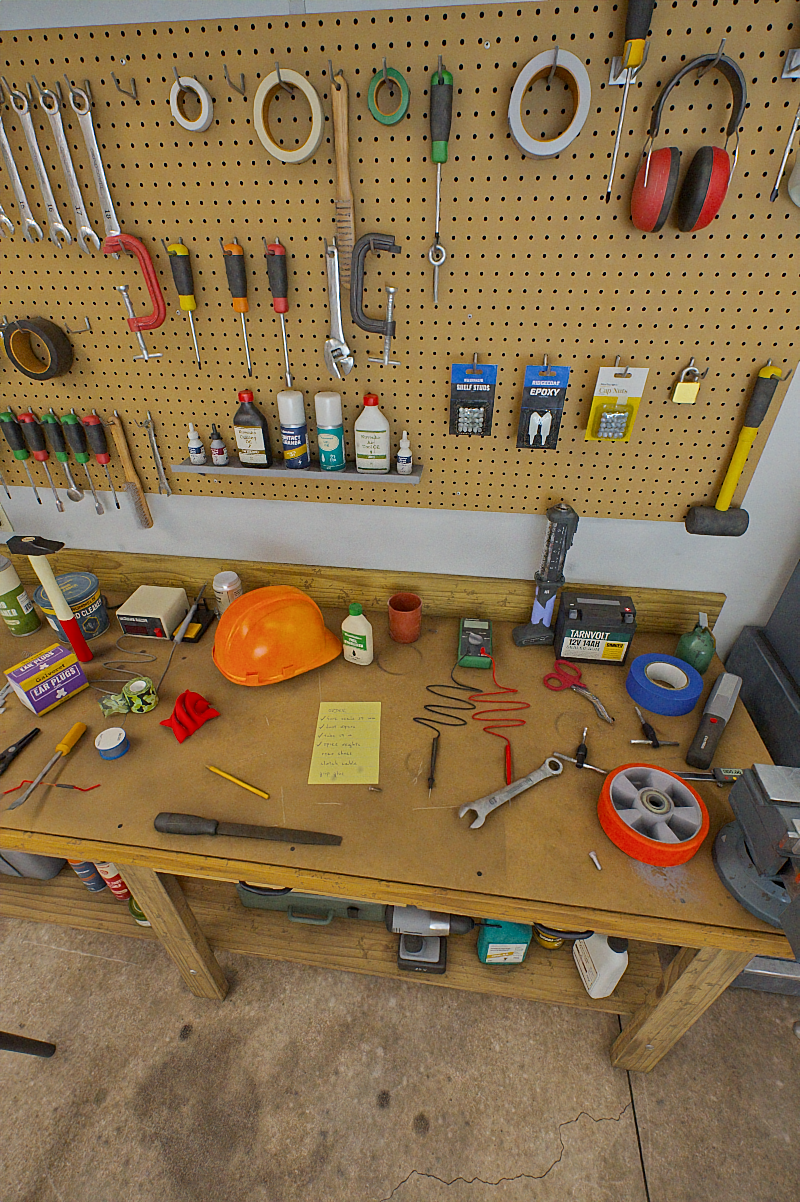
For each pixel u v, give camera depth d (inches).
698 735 39.69
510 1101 50.77
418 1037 54.78
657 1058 49.65
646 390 38.88
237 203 35.68
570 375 39.00
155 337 41.50
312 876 32.66
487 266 35.80
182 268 37.21
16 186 35.49
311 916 55.12
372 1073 52.51
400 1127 49.38
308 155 32.49
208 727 42.25
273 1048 54.14
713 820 35.45
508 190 33.33
